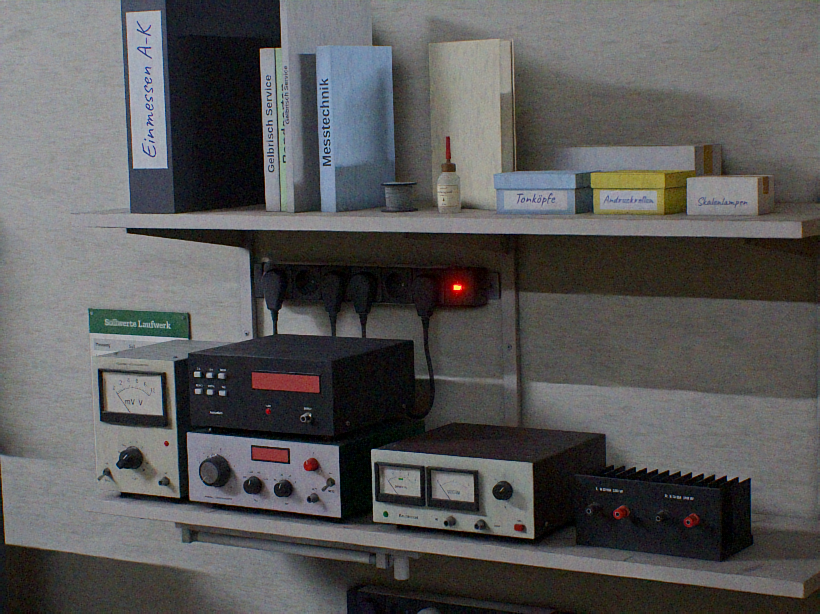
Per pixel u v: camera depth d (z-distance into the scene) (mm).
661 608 2603
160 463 2655
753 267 2474
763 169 2451
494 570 2740
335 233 2820
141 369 2653
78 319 3114
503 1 2625
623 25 2532
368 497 2546
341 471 2487
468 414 2733
